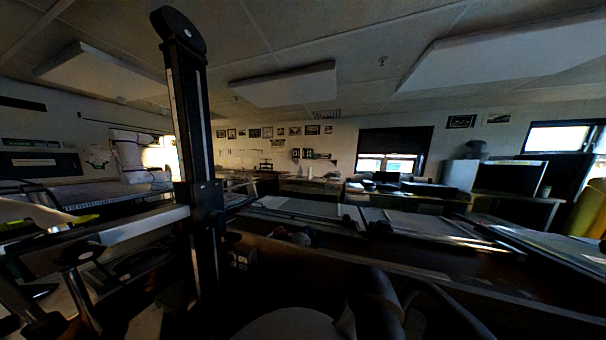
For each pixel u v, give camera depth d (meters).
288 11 0.703
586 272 0.419
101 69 1.139
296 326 0.076
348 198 2.009
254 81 1.289
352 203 2.003
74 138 1.761
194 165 0.234
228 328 0.314
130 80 1.297
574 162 1.351
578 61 0.927
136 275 0.474
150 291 0.421
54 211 0.253
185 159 0.232
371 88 1.437
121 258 0.547
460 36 0.806
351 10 0.692
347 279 0.072
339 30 0.800
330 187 2.073
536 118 1.707
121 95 1.632
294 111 2.194
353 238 0.617
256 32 0.826
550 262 0.445
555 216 1.440
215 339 0.294
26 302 0.107
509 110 1.769
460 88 1.396
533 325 0.229
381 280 0.066
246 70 1.189
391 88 1.428
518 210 1.732
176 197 0.248
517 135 1.784
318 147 2.670
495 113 1.813
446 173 2.012
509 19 0.717
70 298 0.395
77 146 1.786
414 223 0.741
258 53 0.992
